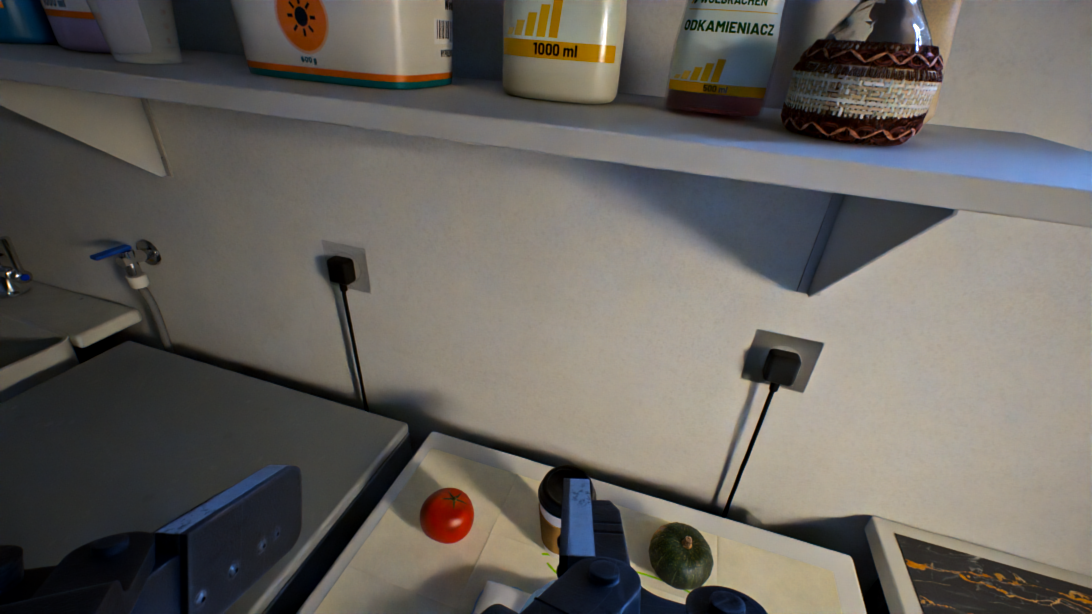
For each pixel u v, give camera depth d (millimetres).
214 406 744
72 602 62
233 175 718
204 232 797
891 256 494
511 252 632
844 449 617
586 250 597
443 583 529
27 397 735
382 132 607
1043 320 479
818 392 591
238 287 836
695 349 615
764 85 349
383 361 810
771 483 679
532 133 294
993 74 404
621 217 563
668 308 600
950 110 424
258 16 388
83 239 909
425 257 680
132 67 407
